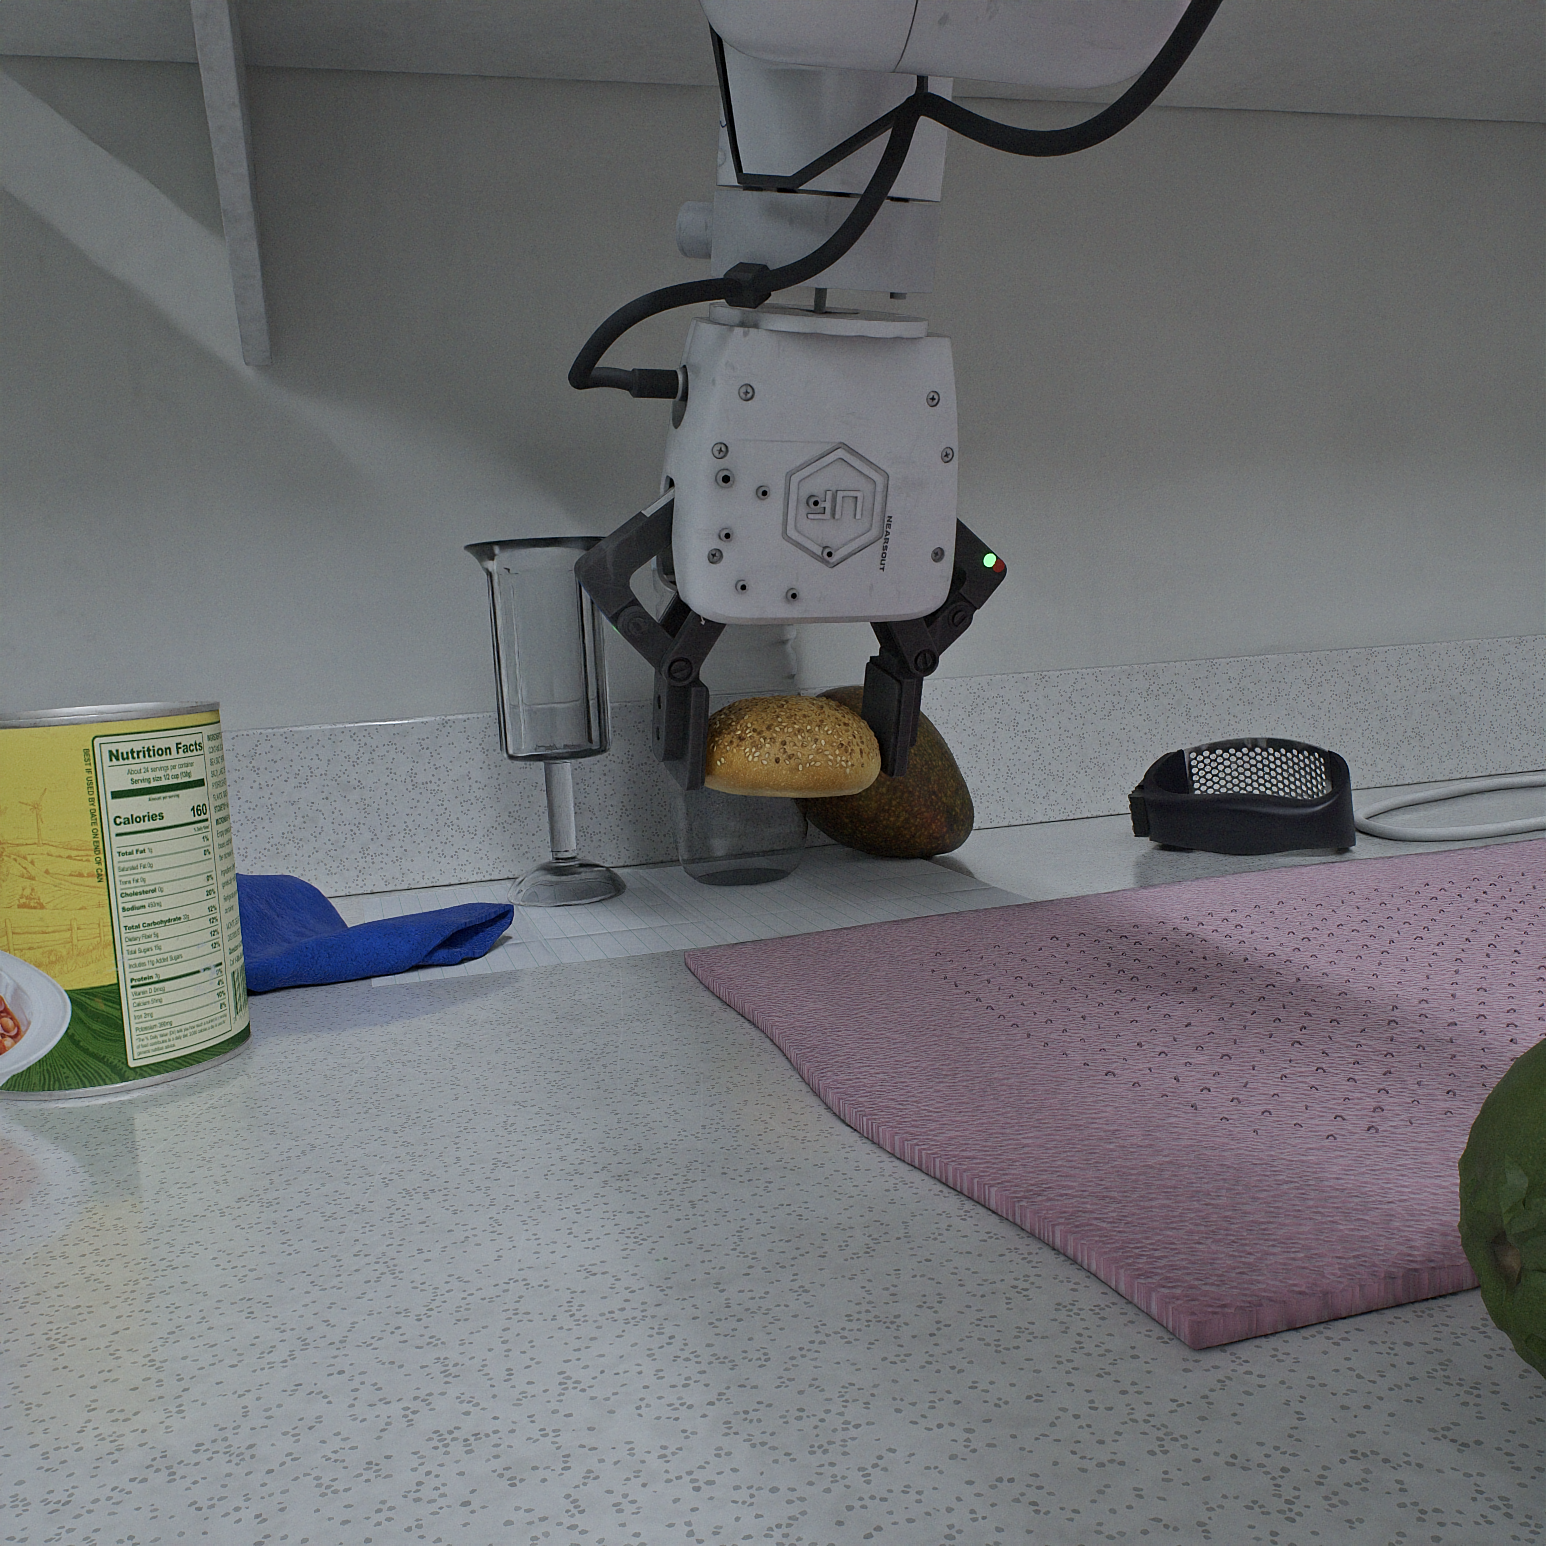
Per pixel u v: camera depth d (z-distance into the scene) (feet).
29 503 2.139
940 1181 1.003
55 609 2.161
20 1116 1.264
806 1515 0.640
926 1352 0.774
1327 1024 1.266
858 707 2.221
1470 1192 0.655
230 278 2.191
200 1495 0.683
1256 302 2.680
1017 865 2.183
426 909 2.104
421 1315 0.850
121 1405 0.768
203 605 2.217
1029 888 2.003
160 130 2.148
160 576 2.197
